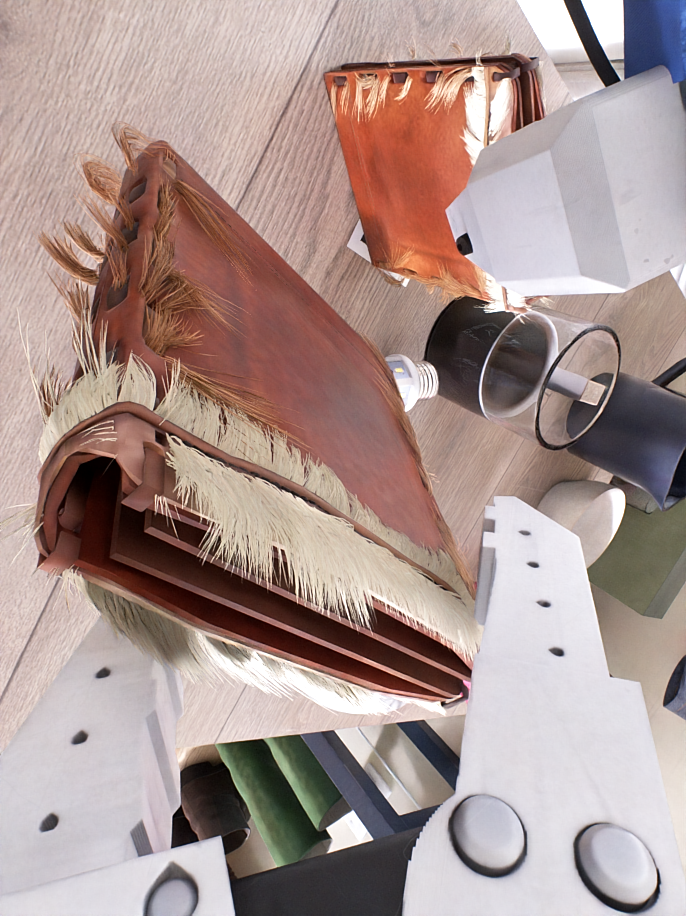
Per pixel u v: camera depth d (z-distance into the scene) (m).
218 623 0.086
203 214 0.122
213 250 0.122
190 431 0.076
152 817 0.065
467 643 0.100
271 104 0.270
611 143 0.104
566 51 0.841
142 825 0.060
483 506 0.527
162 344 0.084
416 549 0.108
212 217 0.137
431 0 0.295
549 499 0.576
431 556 0.113
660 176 0.108
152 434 0.068
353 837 1.377
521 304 0.258
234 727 0.447
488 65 0.207
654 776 0.052
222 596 0.080
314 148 0.291
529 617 0.084
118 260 0.100
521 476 0.545
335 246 0.322
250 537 0.068
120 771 0.064
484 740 0.055
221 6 0.242
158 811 0.072
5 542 0.282
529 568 0.095
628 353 0.568
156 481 0.063
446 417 0.443
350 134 0.287
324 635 0.095
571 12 0.102
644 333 0.570
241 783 1.201
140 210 0.112
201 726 0.424
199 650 0.085
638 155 0.106
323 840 1.167
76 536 0.071
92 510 0.075
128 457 0.064
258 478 0.079
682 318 0.605
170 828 0.078
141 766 0.066
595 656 0.076
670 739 1.028
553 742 0.055
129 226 0.107
